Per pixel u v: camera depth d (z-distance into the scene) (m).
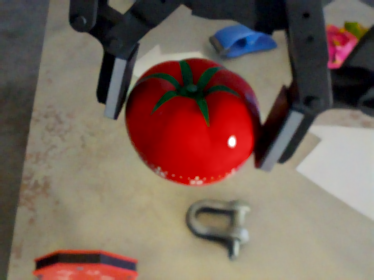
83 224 0.405
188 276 0.330
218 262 0.334
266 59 0.558
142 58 0.622
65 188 0.448
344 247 0.331
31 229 0.412
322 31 0.104
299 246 0.332
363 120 0.428
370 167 0.382
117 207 0.414
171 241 0.366
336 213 0.351
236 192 0.393
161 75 0.164
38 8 2.531
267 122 0.149
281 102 0.138
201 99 0.146
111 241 0.381
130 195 0.423
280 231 0.344
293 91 0.131
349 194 0.362
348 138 0.410
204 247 0.351
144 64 0.608
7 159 1.499
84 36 0.715
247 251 0.336
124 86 0.155
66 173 0.466
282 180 0.388
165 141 0.143
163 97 0.151
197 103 0.144
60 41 0.718
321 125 0.433
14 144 1.557
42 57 0.686
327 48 0.105
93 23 0.147
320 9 0.102
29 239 0.402
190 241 0.360
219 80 0.153
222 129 0.136
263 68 0.543
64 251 0.307
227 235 0.339
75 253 0.305
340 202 0.358
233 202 0.363
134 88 0.169
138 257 0.360
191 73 0.164
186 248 0.355
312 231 0.341
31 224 0.417
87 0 0.142
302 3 0.104
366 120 0.428
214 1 0.122
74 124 0.531
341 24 0.582
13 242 0.402
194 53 0.605
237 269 0.325
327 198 0.362
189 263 0.341
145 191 0.423
